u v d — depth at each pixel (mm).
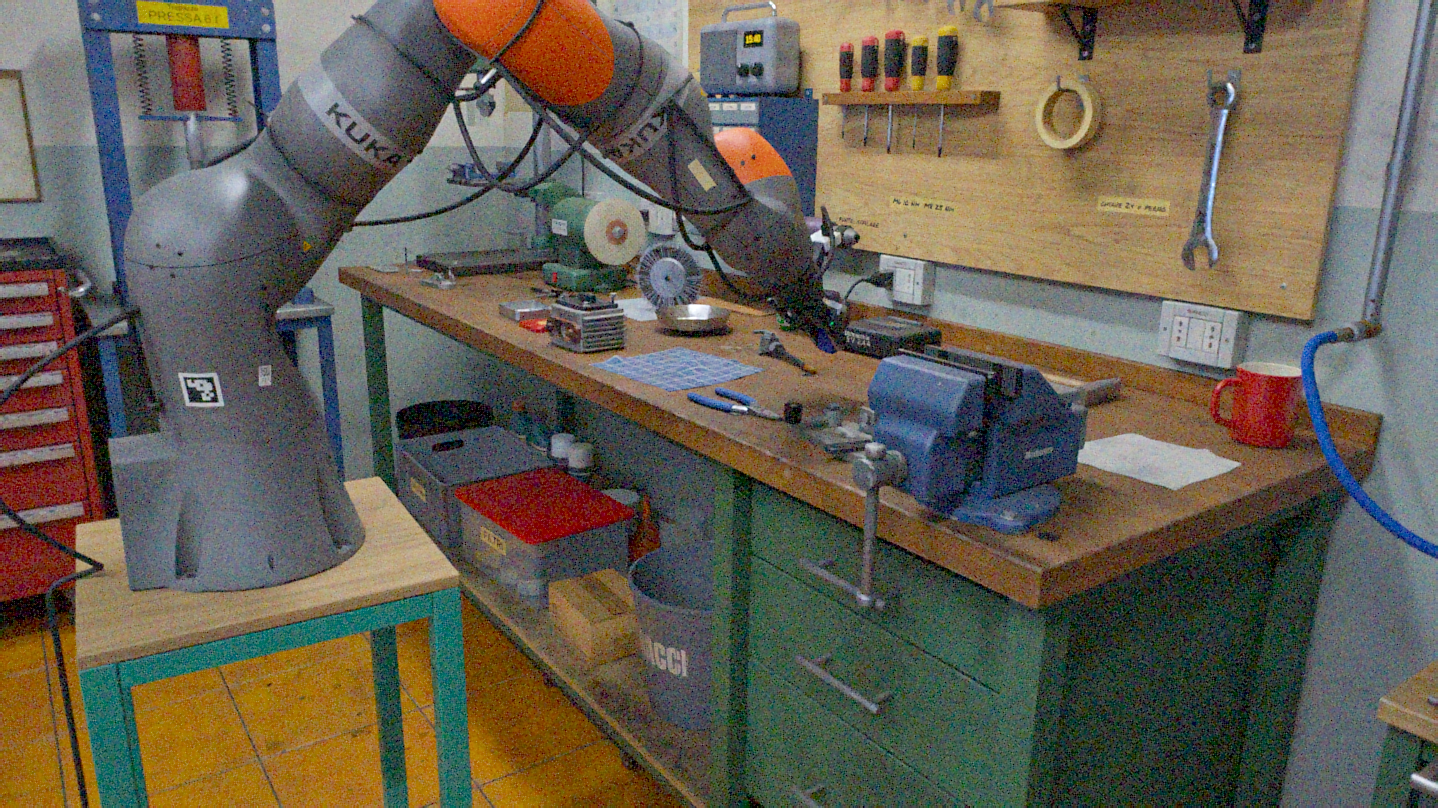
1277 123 1345
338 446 2804
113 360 2438
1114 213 1558
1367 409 1332
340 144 1022
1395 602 1337
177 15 2507
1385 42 1256
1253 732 1434
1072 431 1093
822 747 1368
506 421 3622
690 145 1135
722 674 1492
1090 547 979
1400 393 1297
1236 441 1323
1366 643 1374
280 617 1059
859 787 1315
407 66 1026
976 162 1760
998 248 1747
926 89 1828
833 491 1152
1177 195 1472
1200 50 1415
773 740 1462
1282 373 1329
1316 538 1330
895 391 1007
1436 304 1251
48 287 2338
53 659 2462
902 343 1704
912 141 1873
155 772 2048
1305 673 1447
